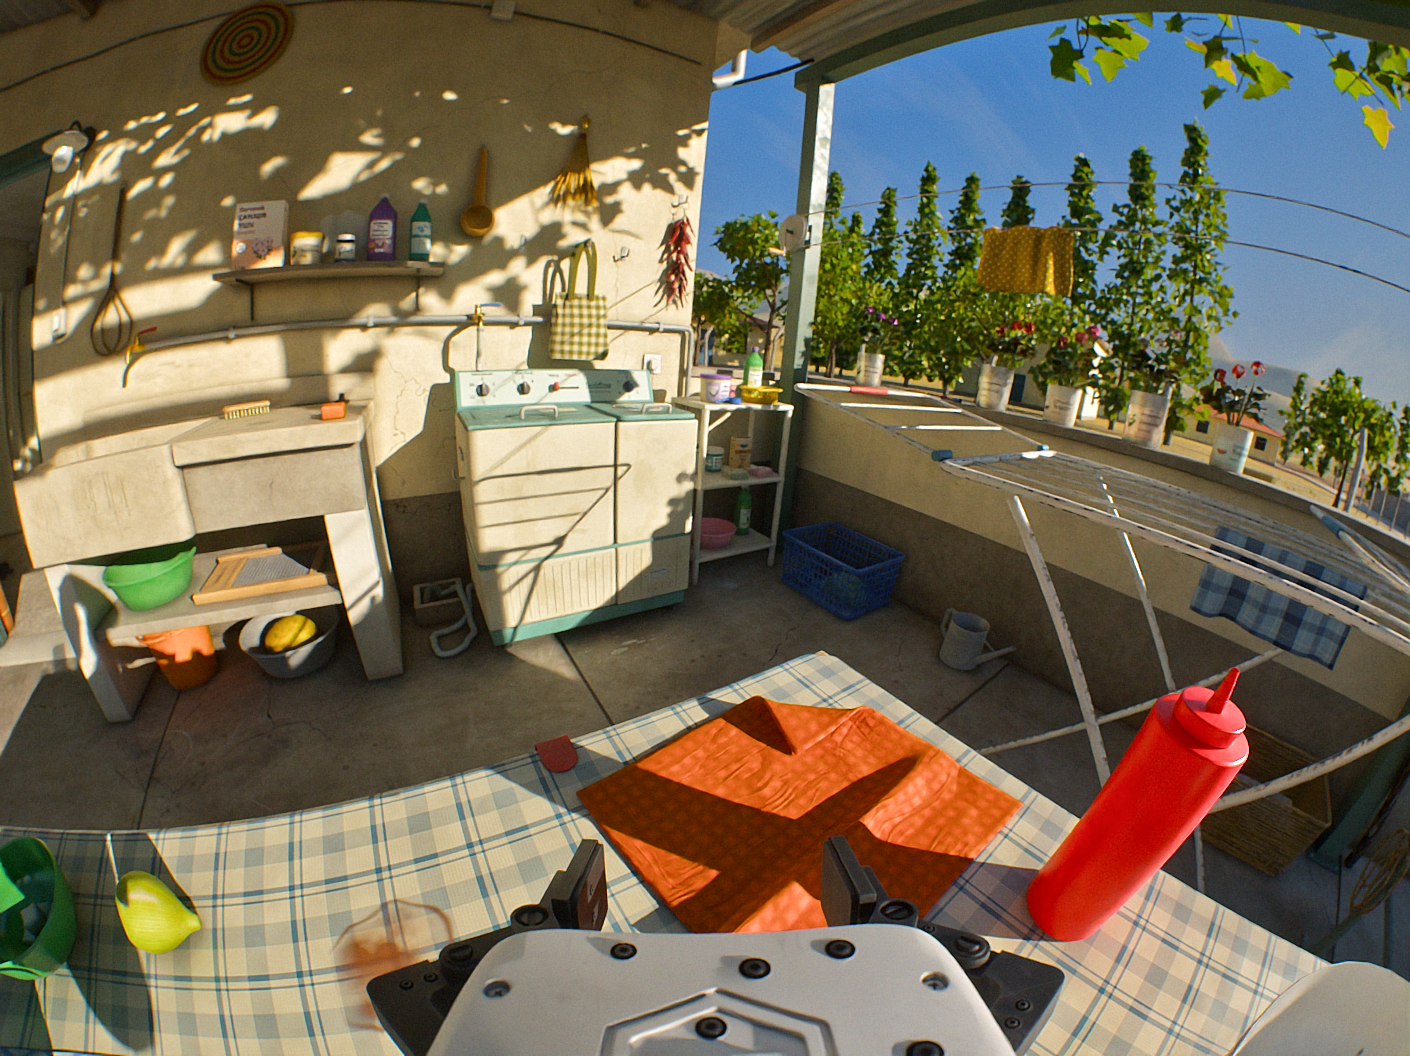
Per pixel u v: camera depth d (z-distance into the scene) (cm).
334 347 129.7
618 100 152.5
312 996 11.1
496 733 118.0
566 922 10.3
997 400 164.5
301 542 140.0
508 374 159.6
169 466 72.9
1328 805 54.5
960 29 120.4
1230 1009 9.0
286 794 80.2
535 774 29.6
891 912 10.3
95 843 9.2
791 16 147.0
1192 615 112.9
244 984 9.4
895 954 7.2
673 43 152.4
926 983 6.4
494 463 130.6
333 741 100.6
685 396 216.6
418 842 22.5
